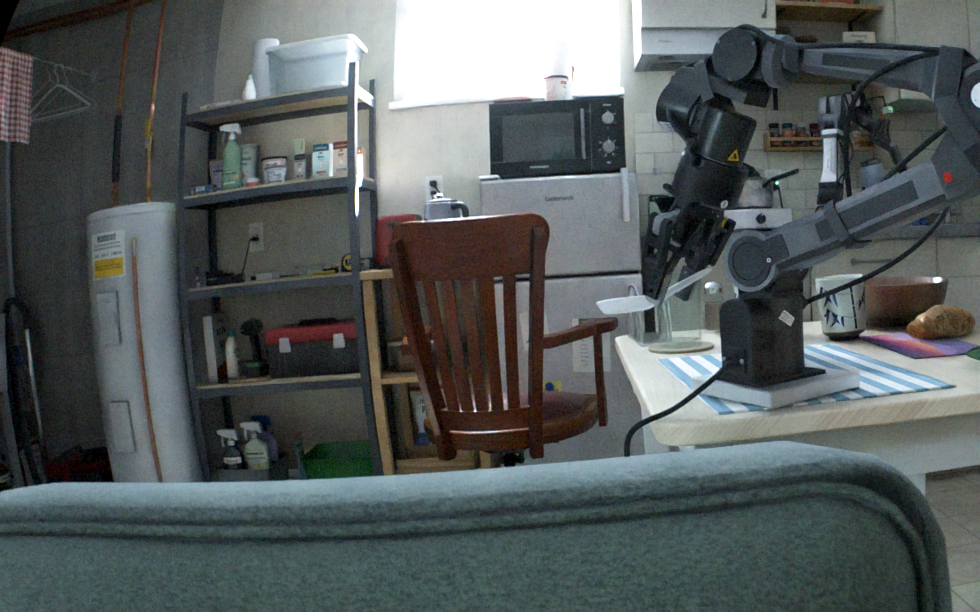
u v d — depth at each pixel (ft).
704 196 2.698
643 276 9.719
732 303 2.617
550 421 6.342
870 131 9.805
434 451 8.855
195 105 8.193
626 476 0.933
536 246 5.721
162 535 0.750
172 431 7.427
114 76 7.668
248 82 7.579
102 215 6.564
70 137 7.531
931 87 2.221
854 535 0.951
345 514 0.830
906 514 1.034
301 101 7.714
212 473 8.742
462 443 6.057
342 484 0.899
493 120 7.945
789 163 10.393
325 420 9.171
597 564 0.850
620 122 8.297
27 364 7.605
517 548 0.852
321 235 8.945
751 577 0.868
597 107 8.216
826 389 2.638
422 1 9.171
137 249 6.920
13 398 7.312
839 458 1.001
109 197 7.886
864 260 8.651
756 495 0.957
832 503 0.977
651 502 0.926
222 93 8.311
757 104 2.696
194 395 7.644
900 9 9.494
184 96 7.222
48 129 7.380
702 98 2.690
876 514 0.992
